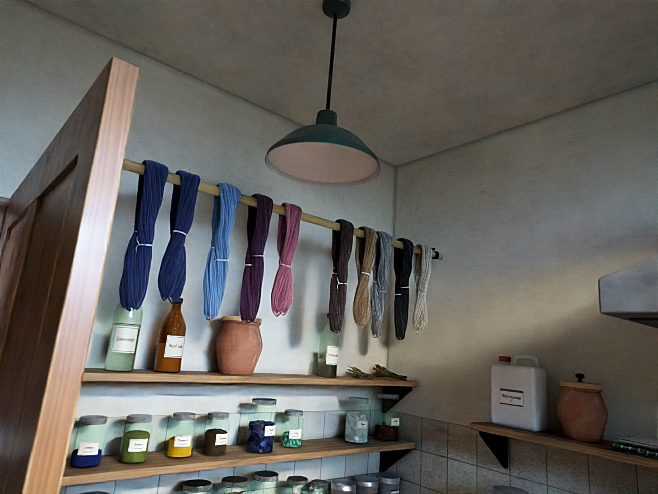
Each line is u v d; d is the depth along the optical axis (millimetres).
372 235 2019
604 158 1886
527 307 2001
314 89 2023
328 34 1668
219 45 1779
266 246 2138
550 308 1927
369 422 2407
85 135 738
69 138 854
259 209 1670
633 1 1432
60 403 604
